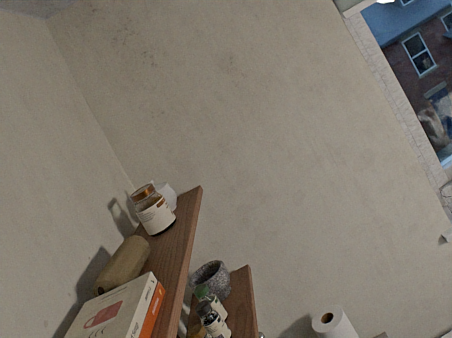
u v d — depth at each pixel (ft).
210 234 3.467
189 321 2.860
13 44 2.723
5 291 1.451
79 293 1.902
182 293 1.740
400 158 3.597
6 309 1.397
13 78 2.488
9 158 2.004
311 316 3.449
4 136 2.066
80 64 3.523
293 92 3.595
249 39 3.611
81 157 2.842
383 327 3.469
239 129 3.549
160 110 3.529
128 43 3.558
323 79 3.617
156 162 3.493
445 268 3.539
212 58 3.584
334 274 3.489
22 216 1.842
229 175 3.515
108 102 3.511
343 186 3.554
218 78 3.573
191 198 3.091
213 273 3.176
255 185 3.519
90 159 2.968
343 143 3.583
